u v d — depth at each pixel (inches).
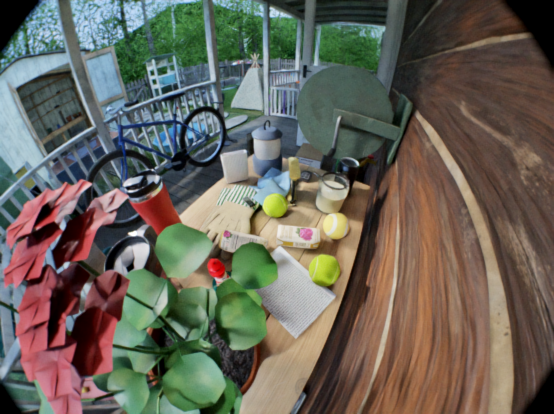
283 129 109.94
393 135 20.05
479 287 3.39
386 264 12.95
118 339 3.33
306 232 16.59
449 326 3.93
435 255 6.63
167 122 52.17
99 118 38.44
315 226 19.18
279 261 16.31
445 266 5.55
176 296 6.06
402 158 18.20
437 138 9.74
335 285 14.66
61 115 88.59
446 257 5.69
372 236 21.42
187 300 6.81
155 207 12.66
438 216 7.42
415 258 8.64
